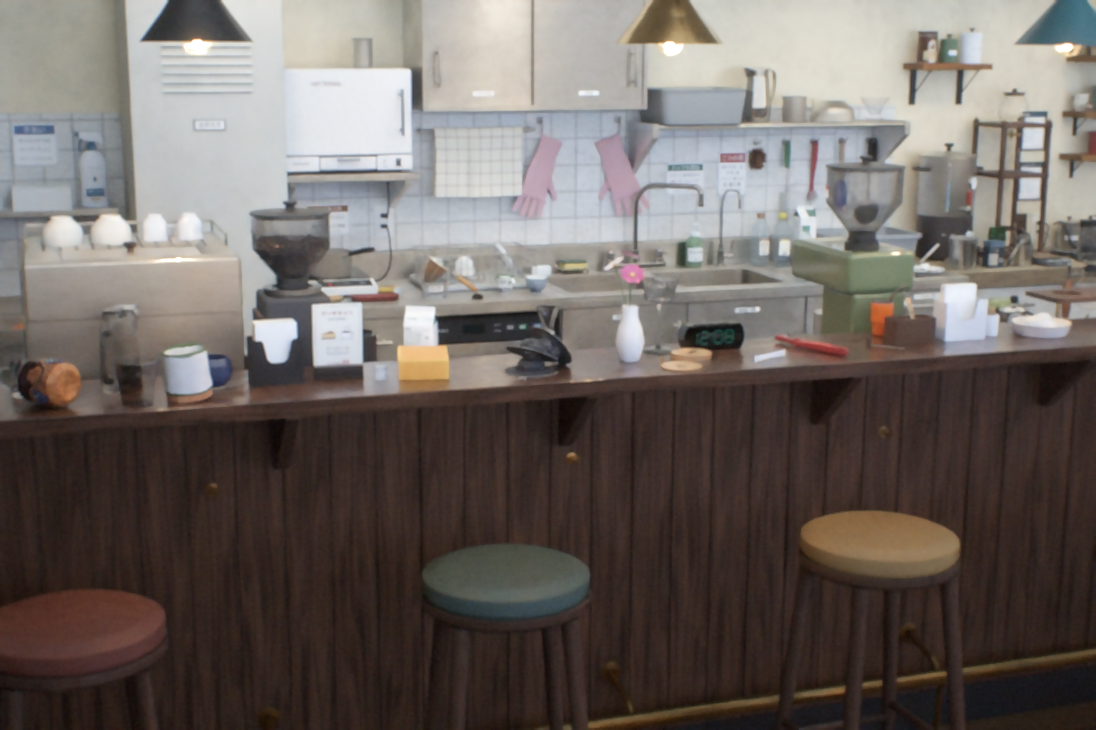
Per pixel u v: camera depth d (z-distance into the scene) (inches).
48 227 132.40
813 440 144.86
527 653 139.74
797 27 236.97
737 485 143.26
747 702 140.01
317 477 130.05
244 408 116.62
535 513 137.21
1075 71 254.54
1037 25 139.38
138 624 104.59
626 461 139.09
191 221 136.71
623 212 233.54
